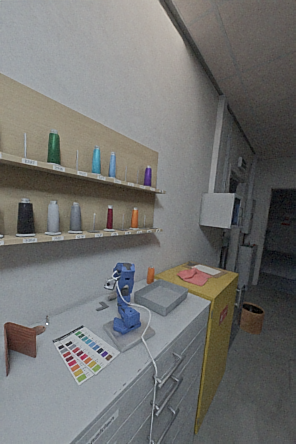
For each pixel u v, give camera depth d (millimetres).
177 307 879
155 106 1084
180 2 1017
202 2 1009
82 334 643
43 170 621
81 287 855
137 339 620
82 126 738
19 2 547
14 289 641
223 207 1662
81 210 786
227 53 1315
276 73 1460
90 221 828
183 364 773
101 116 813
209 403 1275
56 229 650
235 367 1709
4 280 614
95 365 523
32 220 589
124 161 937
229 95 1774
